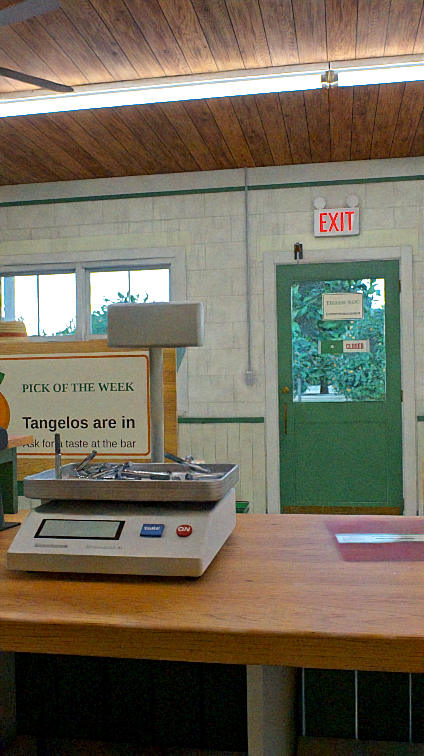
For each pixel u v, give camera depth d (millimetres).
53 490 1051
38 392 3040
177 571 941
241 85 3737
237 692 1400
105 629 797
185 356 5571
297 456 5444
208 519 1002
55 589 929
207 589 919
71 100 3903
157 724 1429
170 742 1424
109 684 1446
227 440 5527
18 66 3644
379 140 4896
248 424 5486
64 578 981
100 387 2991
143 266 5744
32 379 3044
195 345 1241
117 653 795
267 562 1050
